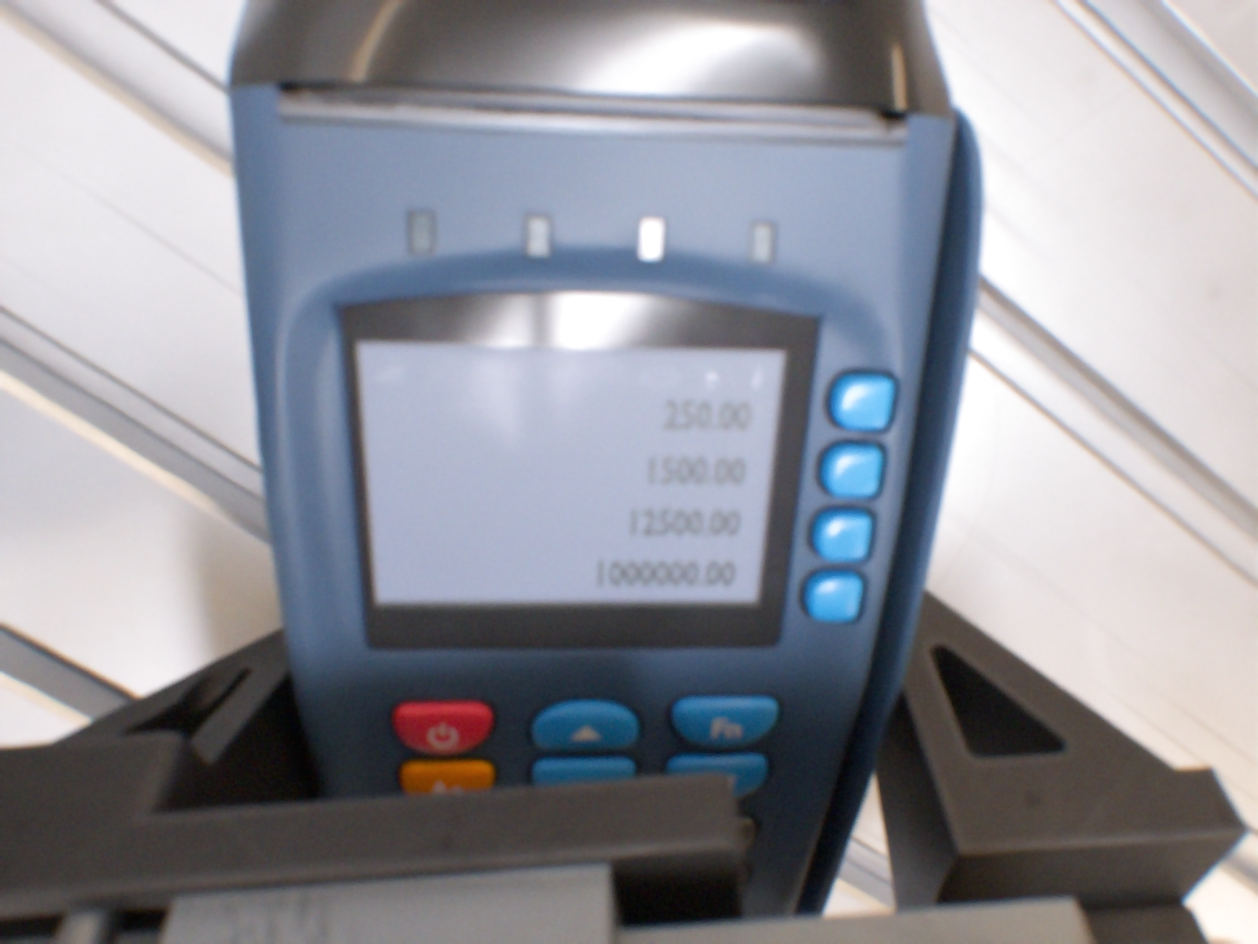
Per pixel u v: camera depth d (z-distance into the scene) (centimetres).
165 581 14.1
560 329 9.2
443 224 8.6
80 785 8.5
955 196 9.6
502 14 7.7
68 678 15.3
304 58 7.9
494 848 7.6
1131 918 10.7
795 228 8.8
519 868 7.6
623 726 11.2
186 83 13.3
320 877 7.6
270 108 8.1
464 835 7.7
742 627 10.8
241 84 8.3
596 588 10.6
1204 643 15.9
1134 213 13.7
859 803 12.2
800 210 8.8
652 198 8.6
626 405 9.7
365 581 10.2
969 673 11.5
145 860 7.8
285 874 7.6
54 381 14.0
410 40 7.8
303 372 9.1
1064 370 15.1
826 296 9.2
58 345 13.1
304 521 9.7
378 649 10.5
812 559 10.5
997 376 14.3
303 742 11.7
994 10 12.8
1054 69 13.1
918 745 10.8
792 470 10.0
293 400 9.2
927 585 15.2
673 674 11.0
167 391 13.3
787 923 7.7
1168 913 10.7
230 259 12.9
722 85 8.1
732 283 9.1
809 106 9.0
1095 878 10.2
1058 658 15.8
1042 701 10.9
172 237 12.7
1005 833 9.7
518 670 10.8
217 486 14.4
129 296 12.9
